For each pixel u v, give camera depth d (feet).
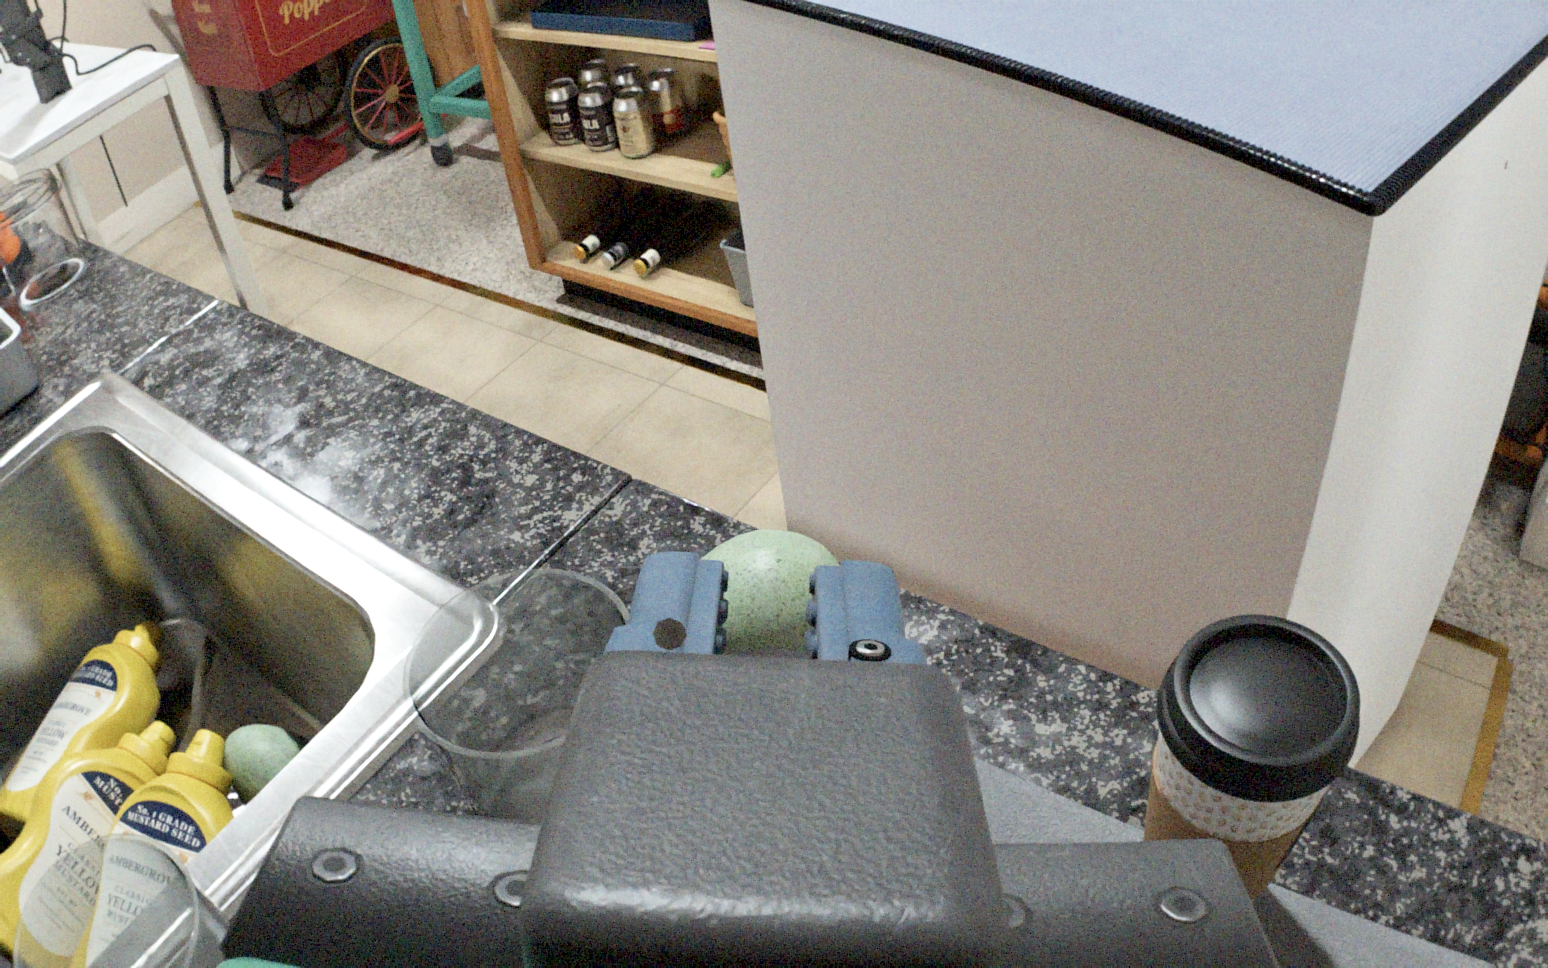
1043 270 2.547
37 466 2.254
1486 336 2.875
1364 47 2.426
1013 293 2.666
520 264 8.579
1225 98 2.234
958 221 2.686
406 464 2.049
